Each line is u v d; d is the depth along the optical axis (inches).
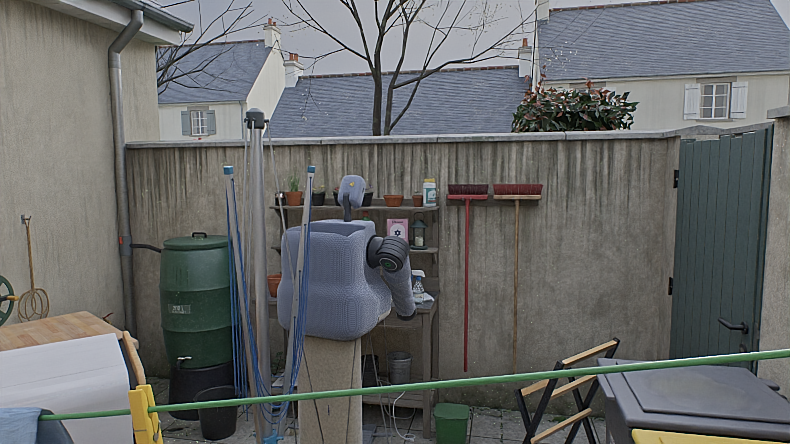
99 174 149.14
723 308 90.59
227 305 137.46
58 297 135.89
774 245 75.13
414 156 138.78
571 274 133.16
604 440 124.55
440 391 144.16
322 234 84.03
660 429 59.39
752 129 225.76
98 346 69.75
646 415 60.71
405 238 135.04
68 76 138.06
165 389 155.57
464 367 135.91
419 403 126.61
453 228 138.55
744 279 82.92
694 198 104.97
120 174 153.10
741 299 83.86
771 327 75.65
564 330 135.04
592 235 131.04
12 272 123.00
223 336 137.31
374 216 142.97
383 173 141.13
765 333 77.34
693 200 105.51
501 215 135.44
